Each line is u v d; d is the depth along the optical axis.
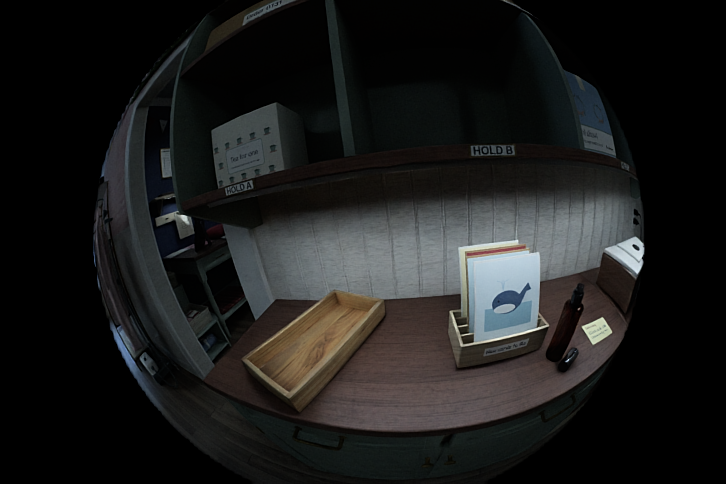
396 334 0.437
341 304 0.561
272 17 0.192
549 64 0.170
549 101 0.223
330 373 0.327
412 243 0.526
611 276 0.295
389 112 0.437
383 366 0.354
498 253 0.336
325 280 0.597
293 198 0.540
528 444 0.313
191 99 0.288
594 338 0.224
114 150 0.680
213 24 0.228
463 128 0.421
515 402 0.206
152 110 1.140
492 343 0.292
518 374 0.257
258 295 0.641
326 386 0.318
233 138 0.320
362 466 0.391
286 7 0.178
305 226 0.557
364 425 0.236
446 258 0.525
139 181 0.757
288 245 0.582
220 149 0.328
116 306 0.615
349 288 0.593
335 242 0.557
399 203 0.503
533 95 0.263
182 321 1.031
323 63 0.412
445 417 0.226
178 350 1.053
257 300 0.649
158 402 0.567
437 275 0.541
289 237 0.574
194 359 1.026
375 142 0.462
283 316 0.548
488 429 0.242
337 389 0.310
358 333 0.402
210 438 0.566
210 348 1.422
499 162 0.245
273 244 0.590
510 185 0.445
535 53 0.188
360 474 0.466
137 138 0.655
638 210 0.308
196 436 0.500
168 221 1.627
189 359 1.009
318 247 0.571
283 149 0.327
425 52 0.376
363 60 0.404
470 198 0.474
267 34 0.238
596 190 0.385
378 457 0.330
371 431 0.226
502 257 0.334
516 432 0.242
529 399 0.198
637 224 0.329
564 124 0.207
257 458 0.560
